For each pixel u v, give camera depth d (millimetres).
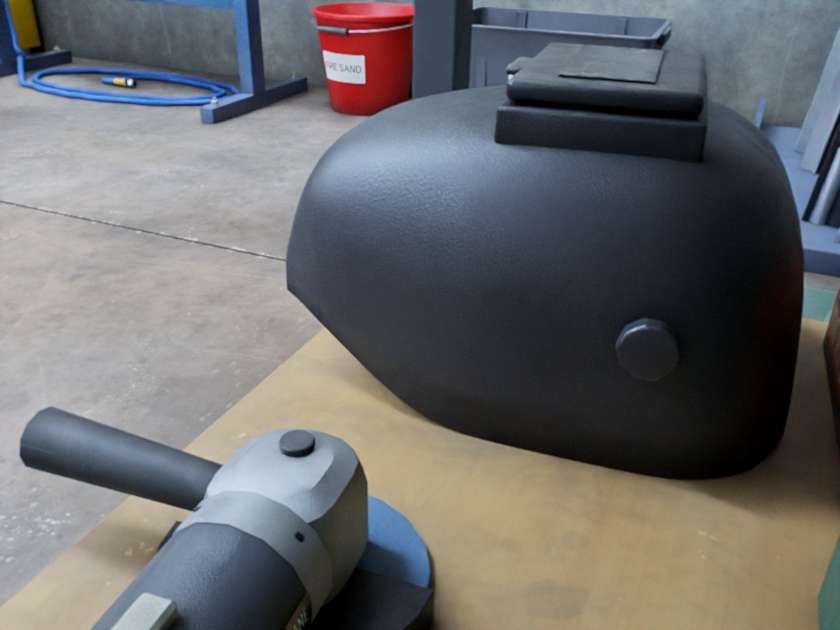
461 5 653
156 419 869
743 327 414
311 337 1038
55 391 914
